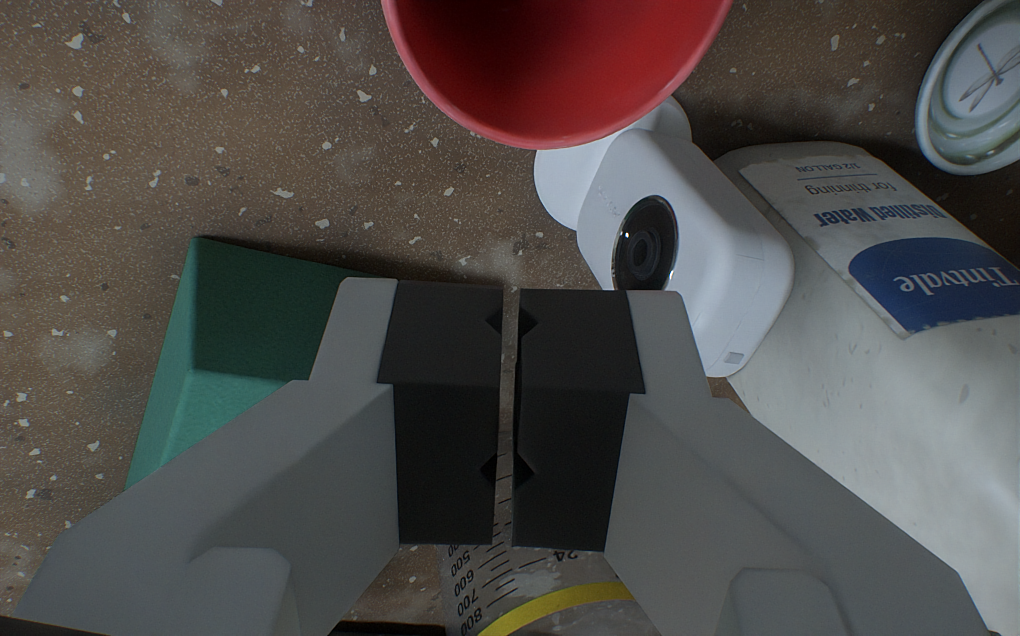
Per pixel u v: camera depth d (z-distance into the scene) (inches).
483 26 12.14
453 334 2.74
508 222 15.62
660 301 2.96
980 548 10.77
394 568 20.86
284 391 2.45
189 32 12.20
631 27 11.17
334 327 2.74
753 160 15.33
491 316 2.86
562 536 2.90
